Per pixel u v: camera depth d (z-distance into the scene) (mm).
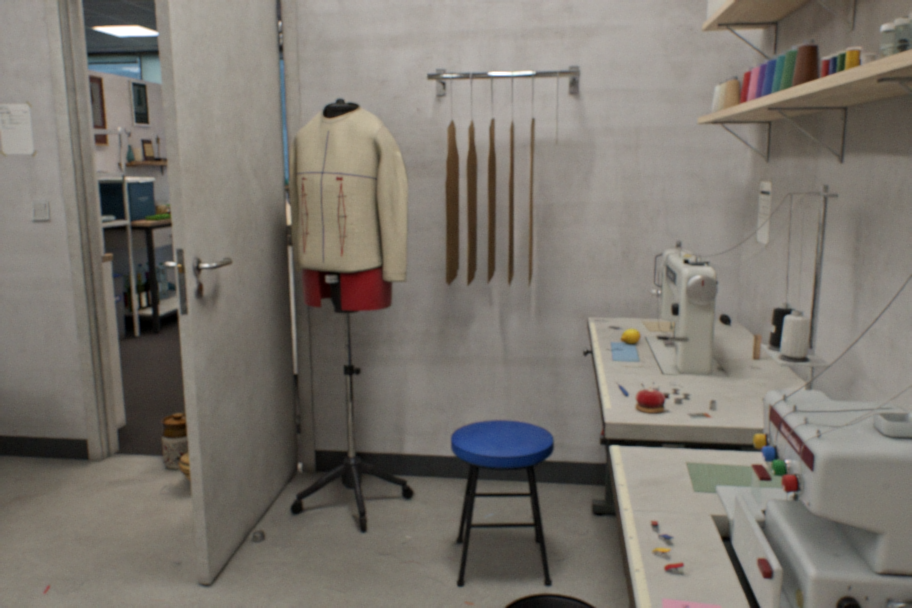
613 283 3055
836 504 895
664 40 2866
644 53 2884
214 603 2367
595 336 2592
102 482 3273
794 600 973
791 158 2339
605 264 3046
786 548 1011
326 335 3260
